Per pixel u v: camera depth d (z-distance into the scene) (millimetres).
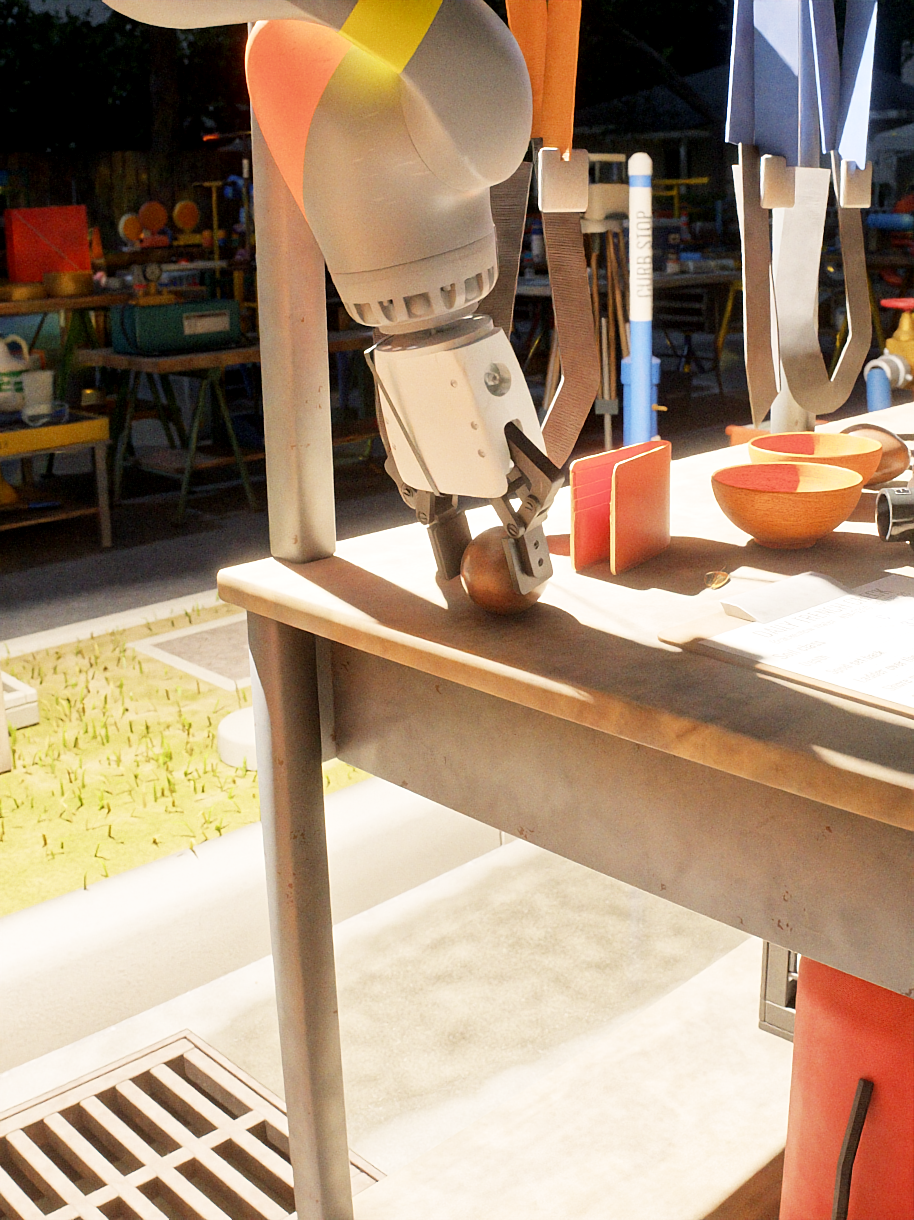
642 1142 1224
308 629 937
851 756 647
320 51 728
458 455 824
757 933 772
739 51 1263
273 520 1036
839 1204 911
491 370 817
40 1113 1622
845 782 638
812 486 1096
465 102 708
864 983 931
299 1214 1113
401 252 764
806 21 1424
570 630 855
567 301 1092
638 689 748
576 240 1098
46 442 4340
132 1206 1460
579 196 1068
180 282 6564
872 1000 921
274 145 773
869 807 630
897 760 639
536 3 1062
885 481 1249
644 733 727
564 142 1039
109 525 4571
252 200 9122
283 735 1005
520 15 1051
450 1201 1148
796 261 1400
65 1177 1504
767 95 1262
